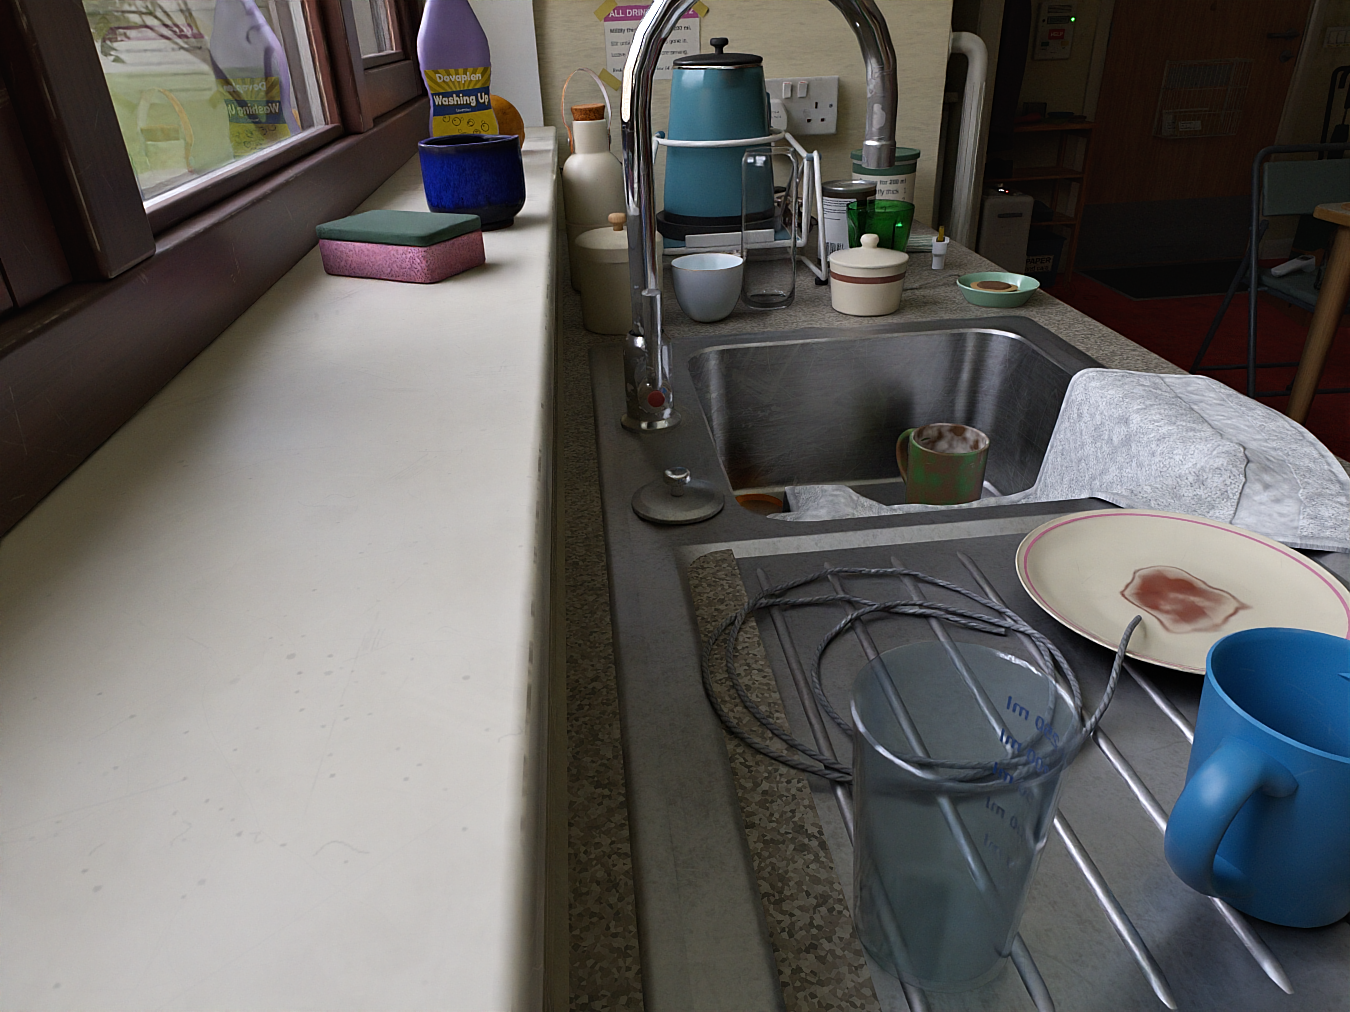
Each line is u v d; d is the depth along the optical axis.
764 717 0.463
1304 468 0.680
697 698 0.480
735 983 0.338
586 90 1.451
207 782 0.205
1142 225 4.518
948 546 0.617
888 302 1.060
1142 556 0.583
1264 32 4.152
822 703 0.478
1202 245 4.601
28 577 0.286
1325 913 0.347
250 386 0.433
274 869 0.183
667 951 0.349
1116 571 0.569
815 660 0.508
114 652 0.250
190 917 0.174
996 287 1.082
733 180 1.199
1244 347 3.515
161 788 0.204
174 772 0.208
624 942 0.357
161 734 0.220
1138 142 4.326
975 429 0.957
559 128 1.473
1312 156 4.447
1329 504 0.624
